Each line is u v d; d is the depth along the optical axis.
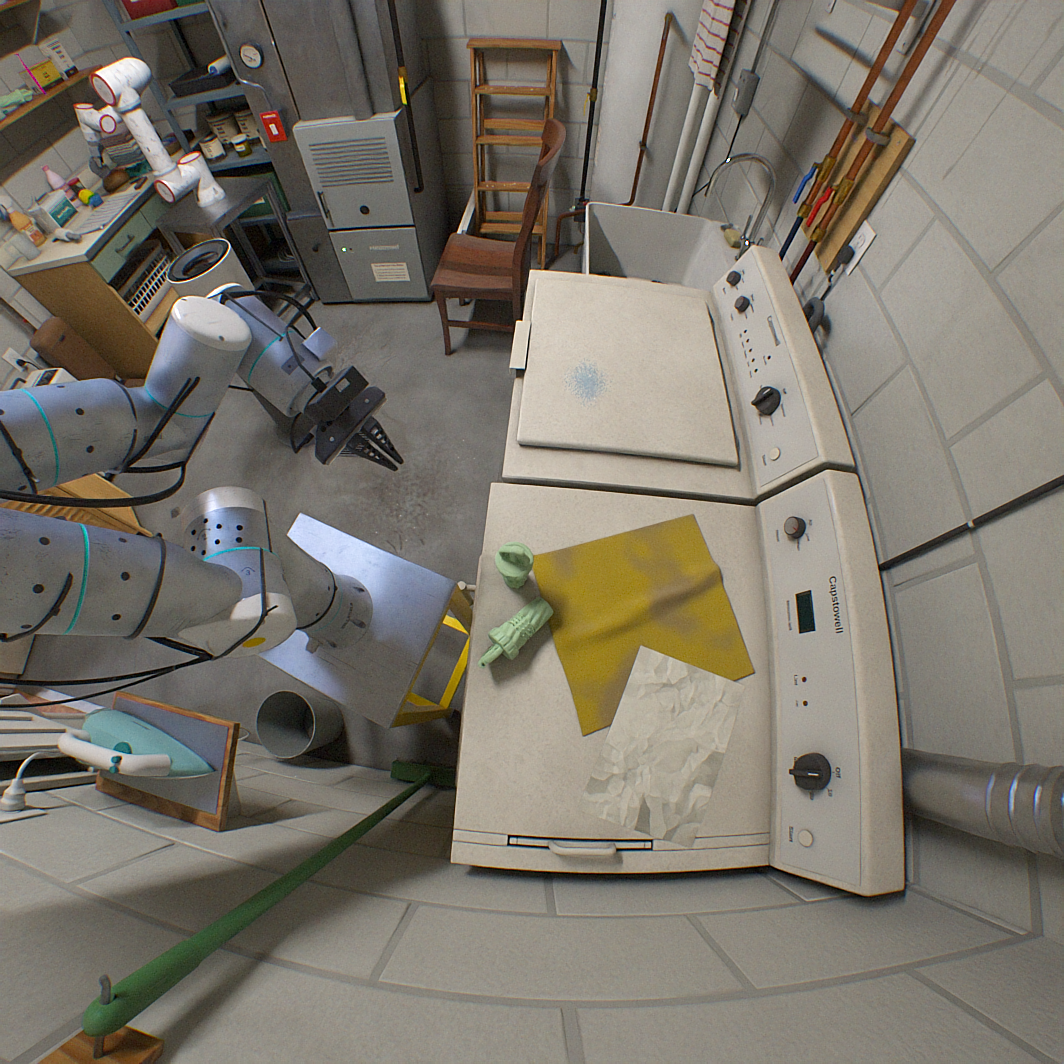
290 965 0.313
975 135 0.433
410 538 1.770
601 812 0.628
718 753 0.663
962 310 0.515
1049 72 0.312
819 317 0.854
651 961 0.383
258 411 2.010
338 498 1.831
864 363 0.773
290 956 0.324
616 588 0.767
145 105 1.557
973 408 0.512
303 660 0.801
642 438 0.862
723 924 0.460
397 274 2.089
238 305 0.448
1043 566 0.398
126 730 0.572
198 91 1.361
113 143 1.504
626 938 0.437
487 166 2.077
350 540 0.898
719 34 0.649
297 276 2.435
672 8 1.026
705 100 1.351
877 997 0.274
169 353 0.387
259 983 0.276
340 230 1.926
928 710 0.559
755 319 0.895
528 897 0.554
